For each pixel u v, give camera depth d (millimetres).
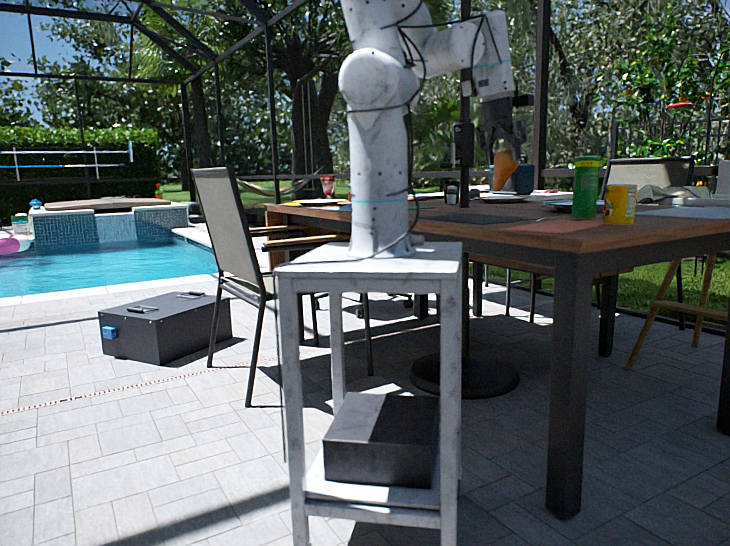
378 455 1178
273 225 2863
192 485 1608
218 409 2124
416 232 1822
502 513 1437
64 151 11252
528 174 3207
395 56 1179
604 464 1656
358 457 1188
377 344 2866
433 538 1347
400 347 2807
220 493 1563
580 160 1553
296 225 2706
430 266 1048
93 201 9984
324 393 2249
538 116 3675
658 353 2608
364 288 1038
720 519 1388
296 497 1155
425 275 1009
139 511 1491
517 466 1660
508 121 1390
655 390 2185
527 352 2675
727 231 1455
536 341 2839
